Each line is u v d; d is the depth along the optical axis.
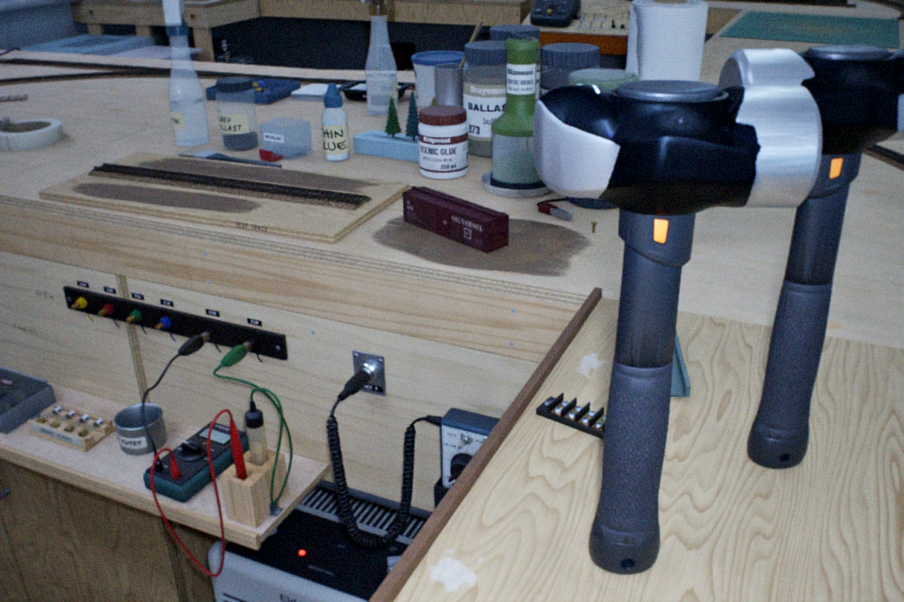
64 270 1.162
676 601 0.473
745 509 0.542
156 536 1.303
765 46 2.130
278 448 0.961
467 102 1.247
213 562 1.209
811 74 0.452
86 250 1.125
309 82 1.773
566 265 0.900
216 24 3.274
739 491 0.559
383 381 0.991
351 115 1.521
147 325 1.122
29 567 1.528
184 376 1.143
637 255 0.409
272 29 4.517
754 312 0.794
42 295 1.206
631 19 1.102
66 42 3.318
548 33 2.914
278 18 4.474
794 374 0.544
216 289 1.050
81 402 1.231
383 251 0.944
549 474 0.580
